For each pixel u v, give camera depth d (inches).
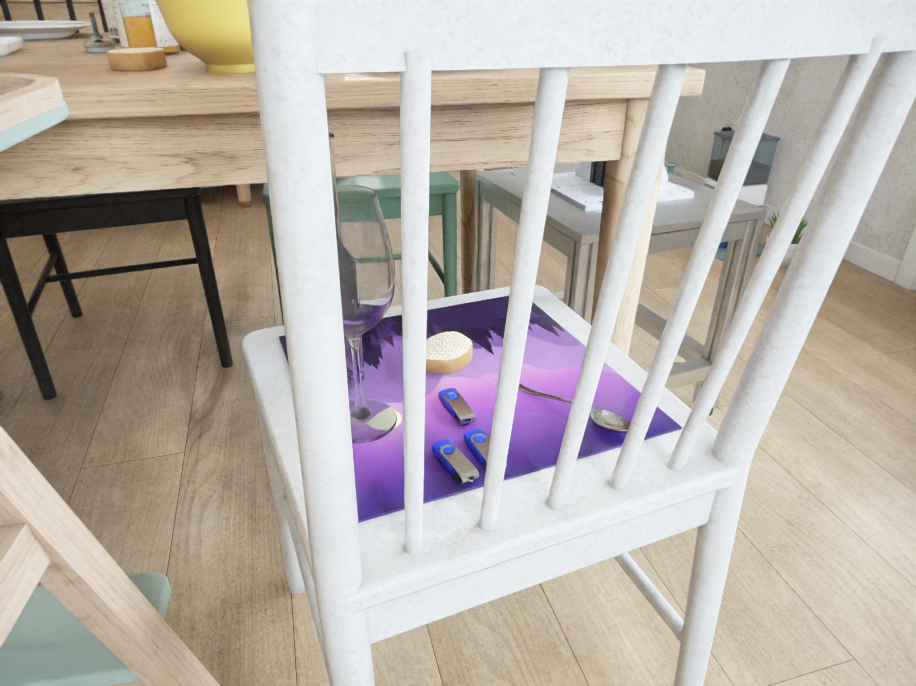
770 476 48.77
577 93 27.77
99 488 47.07
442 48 10.22
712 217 15.25
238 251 89.15
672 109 12.63
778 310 19.25
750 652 35.81
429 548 19.16
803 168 15.67
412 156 11.10
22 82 18.59
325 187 10.96
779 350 19.68
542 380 27.21
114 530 43.46
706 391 20.09
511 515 20.39
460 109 28.27
